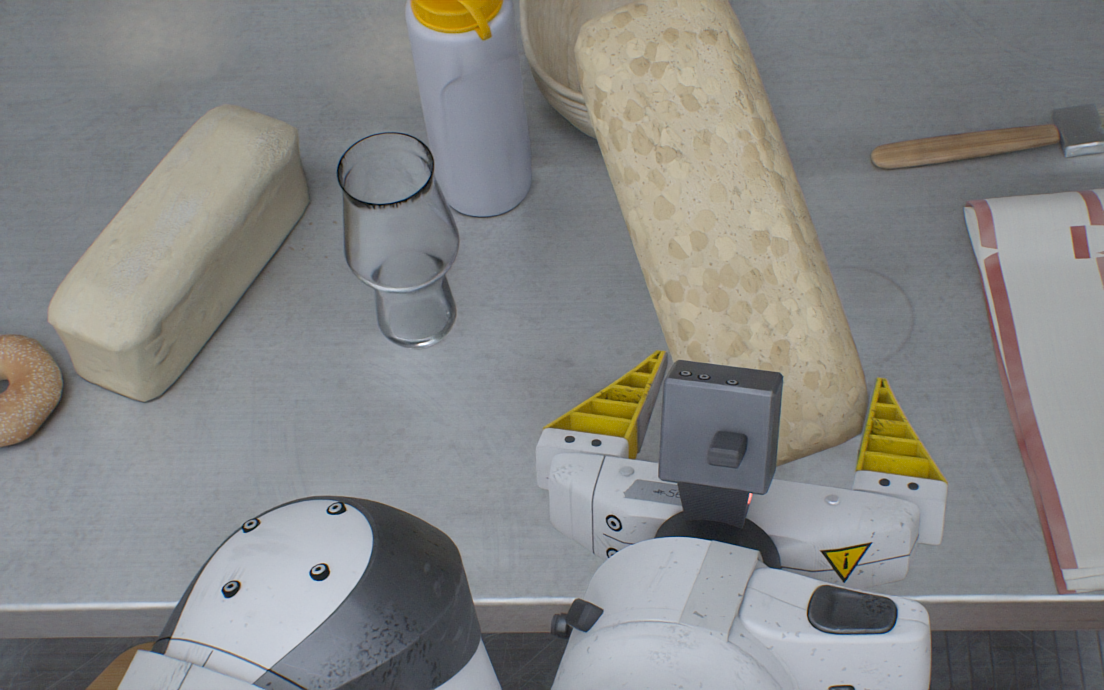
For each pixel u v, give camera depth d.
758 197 0.857
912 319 1.326
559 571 1.227
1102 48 1.464
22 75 1.530
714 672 0.671
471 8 1.234
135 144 1.477
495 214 1.405
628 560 0.719
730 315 0.855
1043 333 1.301
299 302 1.374
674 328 0.865
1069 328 1.304
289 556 0.626
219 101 1.499
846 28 1.497
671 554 0.712
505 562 1.234
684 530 0.752
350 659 0.605
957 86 1.452
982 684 1.852
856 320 1.329
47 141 1.486
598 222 1.398
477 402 1.310
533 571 1.229
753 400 0.719
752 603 0.694
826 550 0.760
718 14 0.873
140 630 1.258
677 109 0.865
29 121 1.500
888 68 1.469
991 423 1.271
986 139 1.407
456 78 1.293
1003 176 1.396
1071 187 1.386
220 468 1.293
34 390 1.311
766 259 0.855
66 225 1.433
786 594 0.703
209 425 1.315
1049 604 1.195
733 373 0.733
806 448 0.860
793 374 0.850
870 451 0.809
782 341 0.851
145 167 1.462
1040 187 1.388
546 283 1.368
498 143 1.351
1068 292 1.322
